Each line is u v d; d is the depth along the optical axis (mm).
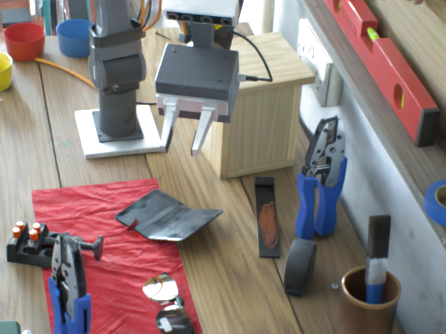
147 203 1737
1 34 3927
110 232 1683
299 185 1621
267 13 1995
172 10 1331
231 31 1408
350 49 1505
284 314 1550
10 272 1603
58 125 1916
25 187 1769
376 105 1392
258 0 2212
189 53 1370
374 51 1429
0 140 1873
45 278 1593
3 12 3382
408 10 1401
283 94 1744
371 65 1445
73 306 1379
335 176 1634
